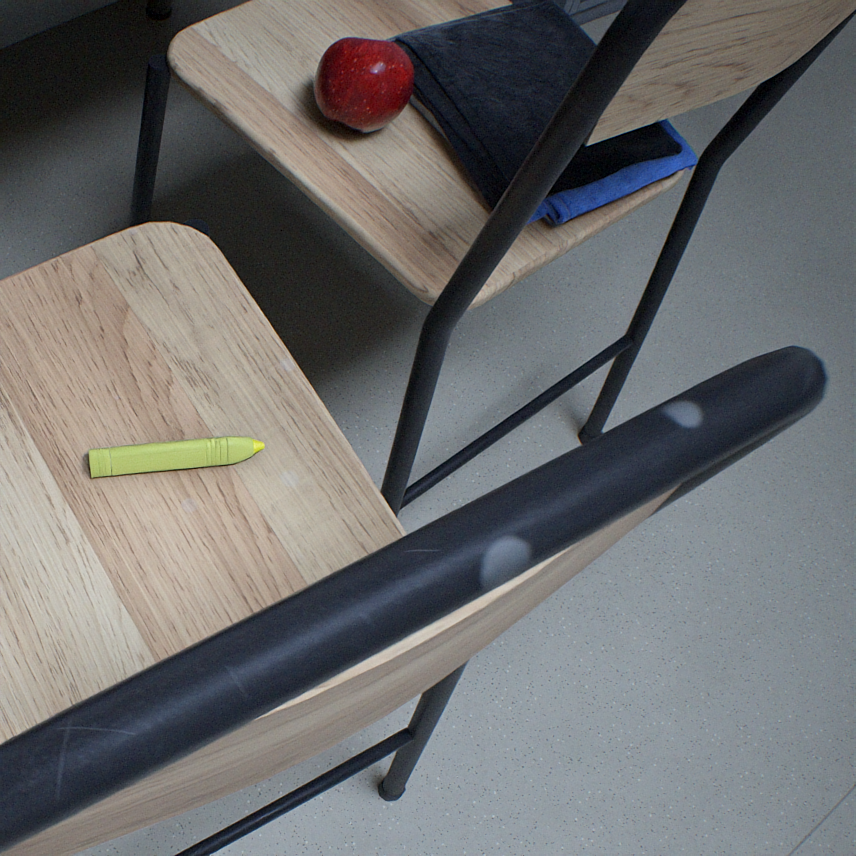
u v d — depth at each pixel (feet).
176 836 3.391
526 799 3.462
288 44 2.685
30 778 0.698
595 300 4.228
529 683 3.609
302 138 2.548
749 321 4.238
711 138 4.660
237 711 0.729
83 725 0.708
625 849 3.405
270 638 0.733
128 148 4.441
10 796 0.698
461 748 3.520
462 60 2.516
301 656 0.733
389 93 2.364
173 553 2.121
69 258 2.382
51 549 2.117
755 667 3.654
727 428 0.816
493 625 1.117
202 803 1.222
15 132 4.467
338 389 4.011
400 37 2.587
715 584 3.770
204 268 2.381
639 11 1.322
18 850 1.043
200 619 2.073
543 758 3.514
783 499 3.917
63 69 4.629
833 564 3.822
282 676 0.731
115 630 2.060
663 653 3.664
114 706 0.714
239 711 0.729
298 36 2.699
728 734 3.559
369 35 2.714
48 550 2.116
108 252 2.391
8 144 4.438
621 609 3.720
